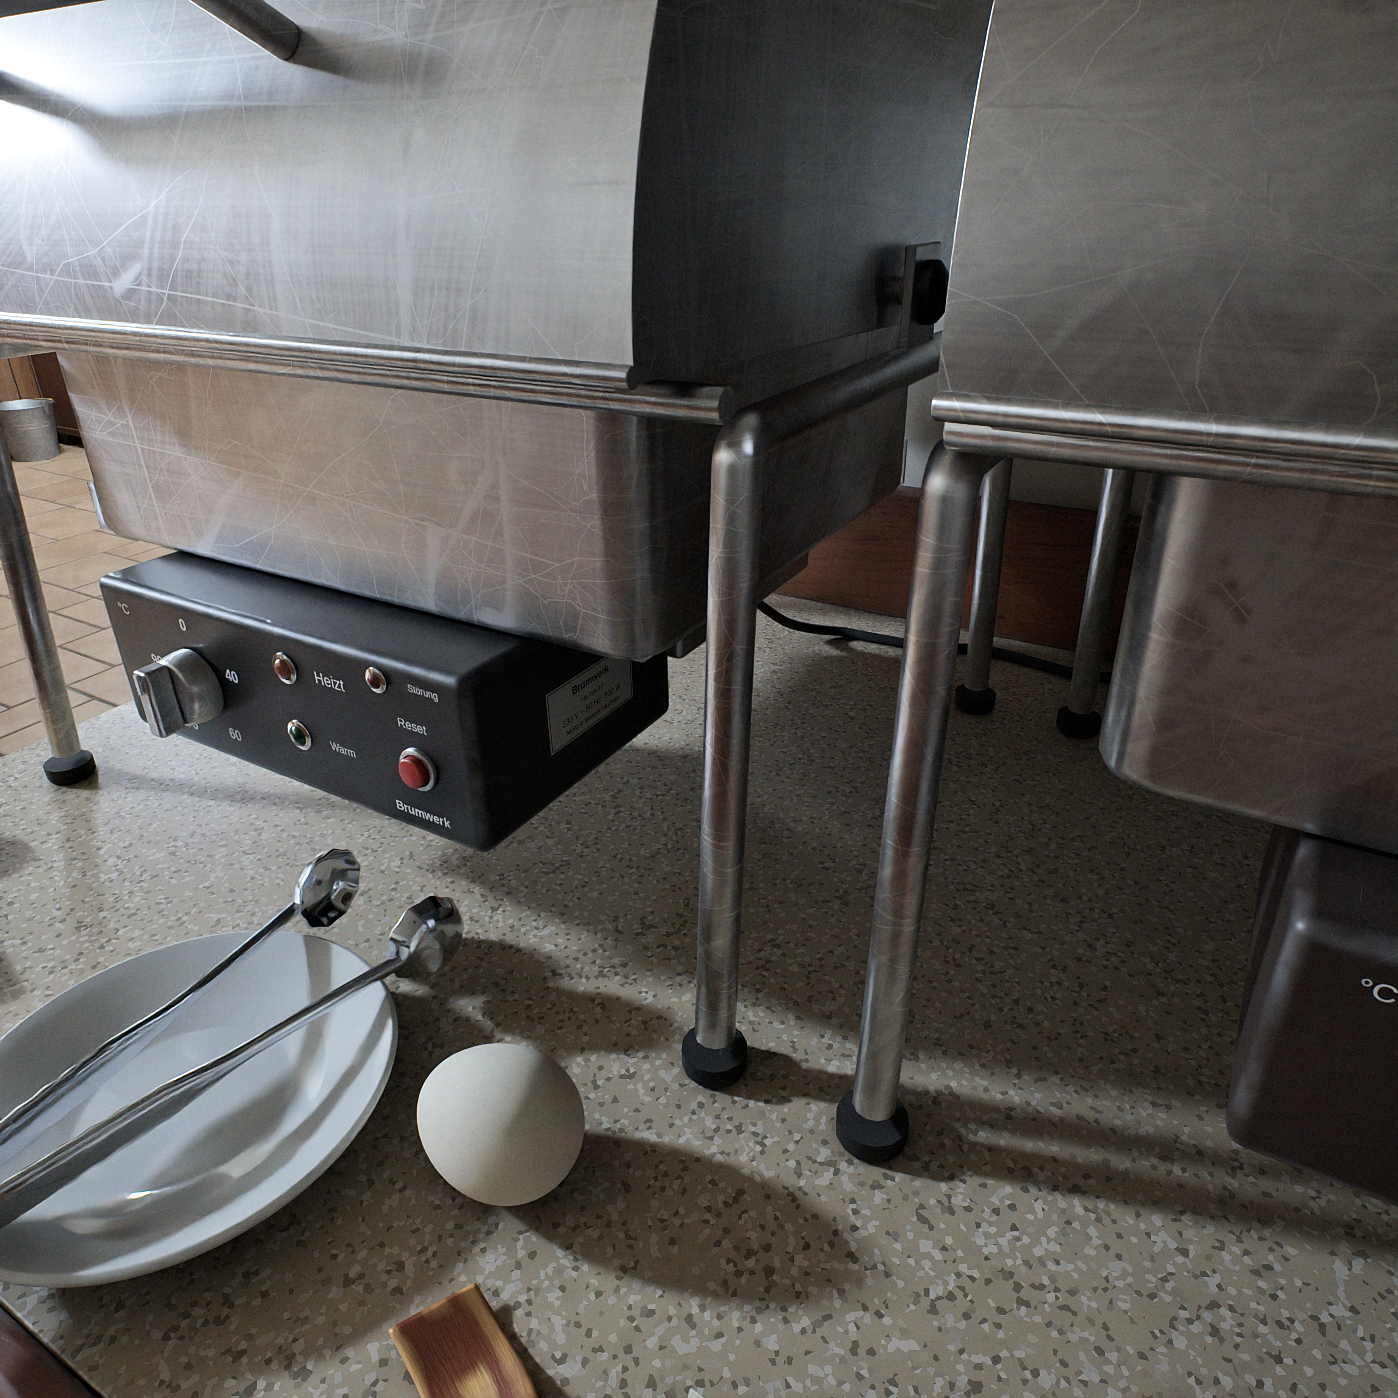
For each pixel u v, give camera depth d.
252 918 0.423
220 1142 0.316
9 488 0.467
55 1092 0.303
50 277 0.328
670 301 0.235
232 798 0.507
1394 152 0.150
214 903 0.433
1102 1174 0.309
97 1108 0.328
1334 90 0.152
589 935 0.410
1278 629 0.225
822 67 0.273
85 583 3.356
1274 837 0.319
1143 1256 0.285
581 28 0.216
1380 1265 0.282
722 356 0.261
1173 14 0.162
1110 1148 0.317
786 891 0.433
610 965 0.394
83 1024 0.351
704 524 0.342
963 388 0.192
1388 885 0.227
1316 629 0.222
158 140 0.287
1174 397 0.174
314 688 0.373
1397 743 0.222
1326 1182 0.305
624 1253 0.288
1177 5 0.161
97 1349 0.267
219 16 0.242
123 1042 0.321
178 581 0.416
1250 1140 0.245
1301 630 0.223
